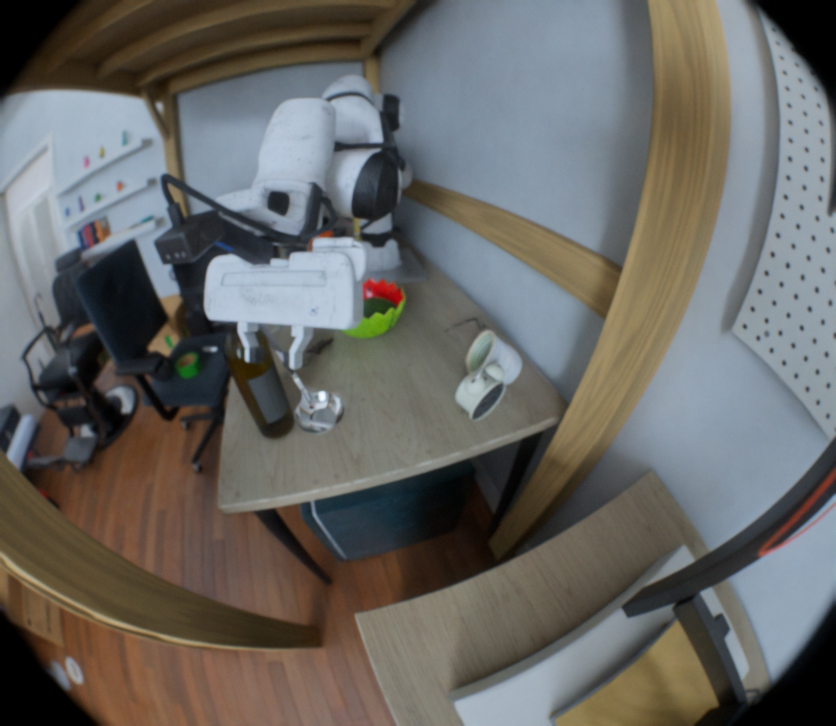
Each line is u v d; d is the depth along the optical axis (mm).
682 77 139
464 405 535
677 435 363
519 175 617
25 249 1441
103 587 116
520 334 779
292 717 405
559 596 271
